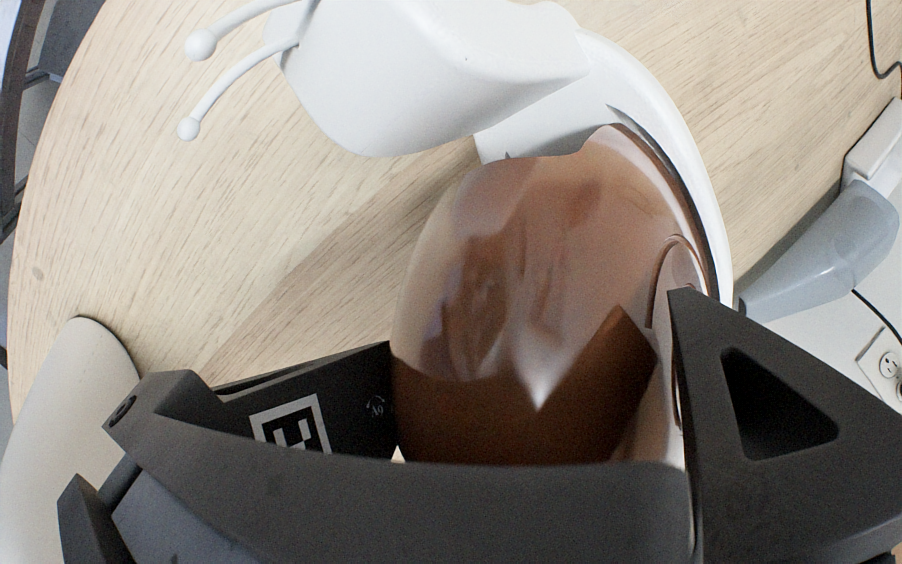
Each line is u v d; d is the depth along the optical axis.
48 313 0.144
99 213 0.126
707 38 0.143
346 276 0.195
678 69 0.155
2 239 0.231
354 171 0.158
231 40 0.105
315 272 0.188
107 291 0.153
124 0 0.074
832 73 0.164
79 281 0.142
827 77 0.167
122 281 0.154
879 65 0.158
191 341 0.194
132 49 0.090
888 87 0.178
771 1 0.126
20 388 0.167
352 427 0.068
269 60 0.116
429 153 0.162
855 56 0.152
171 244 0.152
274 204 0.157
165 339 0.187
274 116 0.132
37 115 0.536
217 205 0.148
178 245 0.154
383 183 0.166
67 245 0.127
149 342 0.185
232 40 0.106
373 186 0.166
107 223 0.131
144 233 0.143
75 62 0.078
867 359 0.243
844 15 0.125
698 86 0.163
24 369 0.158
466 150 0.165
